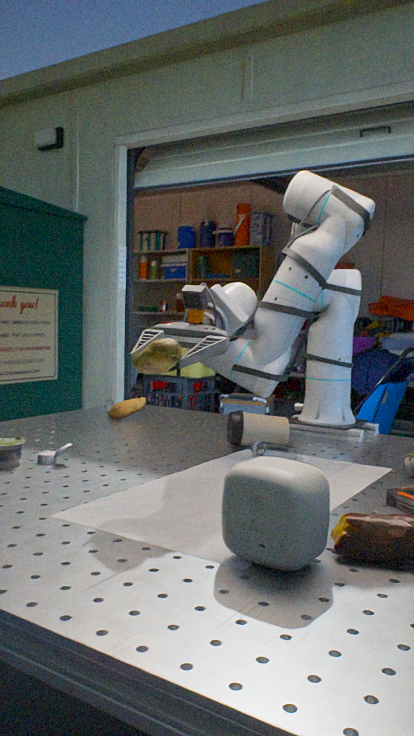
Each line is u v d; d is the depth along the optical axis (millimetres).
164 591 703
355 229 1270
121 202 3548
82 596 685
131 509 997
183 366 1037
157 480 1179
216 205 6801
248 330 5745
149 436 1612
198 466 1298
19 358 3317
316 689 523
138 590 704
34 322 3387
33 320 3380
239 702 503
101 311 3667
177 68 3260
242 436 1465
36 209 3328
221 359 1326
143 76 3388
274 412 5589
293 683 531
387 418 4033
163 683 534
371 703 517
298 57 2879
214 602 679
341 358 1653
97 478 1183
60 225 3505
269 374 1297
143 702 577
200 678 535
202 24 3009
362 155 2873
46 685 1603
